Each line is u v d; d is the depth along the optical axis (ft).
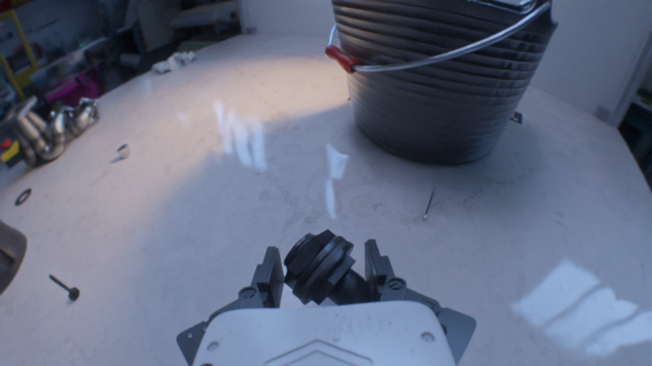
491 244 0.811
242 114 1.616
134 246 0.888
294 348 0.273
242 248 0.880
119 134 1.638
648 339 0.383
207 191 1.104
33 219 1.009
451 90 0.812
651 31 0.836
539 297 0.628
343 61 0.962
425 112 0.928
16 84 5.112
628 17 0.964
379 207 0.984
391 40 0.788
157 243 0.900
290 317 0.322
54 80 3.693
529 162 1.127
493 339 0.571
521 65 0.691
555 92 1.821
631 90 1.177
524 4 0.544
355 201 1.014
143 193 1.121
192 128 1.547
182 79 2.391
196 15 5.864
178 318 0.683
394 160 1.185
